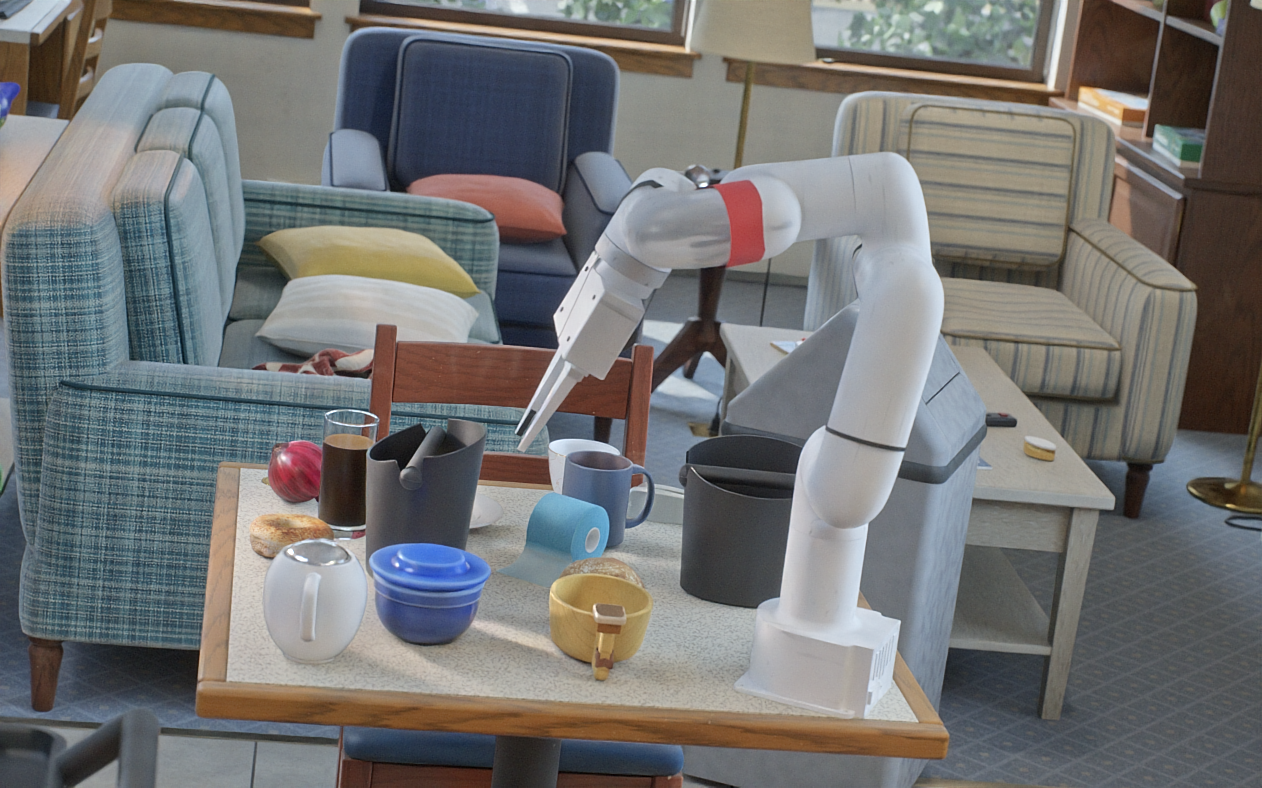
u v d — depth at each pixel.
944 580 4.221
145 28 7.843
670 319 7.587
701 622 2.808
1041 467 4.744
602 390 3.499
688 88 8.071
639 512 3.140
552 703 2.525
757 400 4.079
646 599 2.675
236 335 5.024
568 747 3.136
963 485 4.218
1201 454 6.776
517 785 2.899
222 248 4.745
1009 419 4.997
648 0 10.324
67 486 4.082
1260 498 6.326
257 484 3.102
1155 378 5.951
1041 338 5.924
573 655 2.640
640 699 2.565
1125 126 7.672
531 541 2.918
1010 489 4.587
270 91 7.934
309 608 2.487
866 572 4.077
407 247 5.398
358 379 4.171
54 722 4.189
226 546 2.866
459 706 2.497
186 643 4.177
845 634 2.600
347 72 6.561
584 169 6.475
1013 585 5.034
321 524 2.885
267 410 4.090
